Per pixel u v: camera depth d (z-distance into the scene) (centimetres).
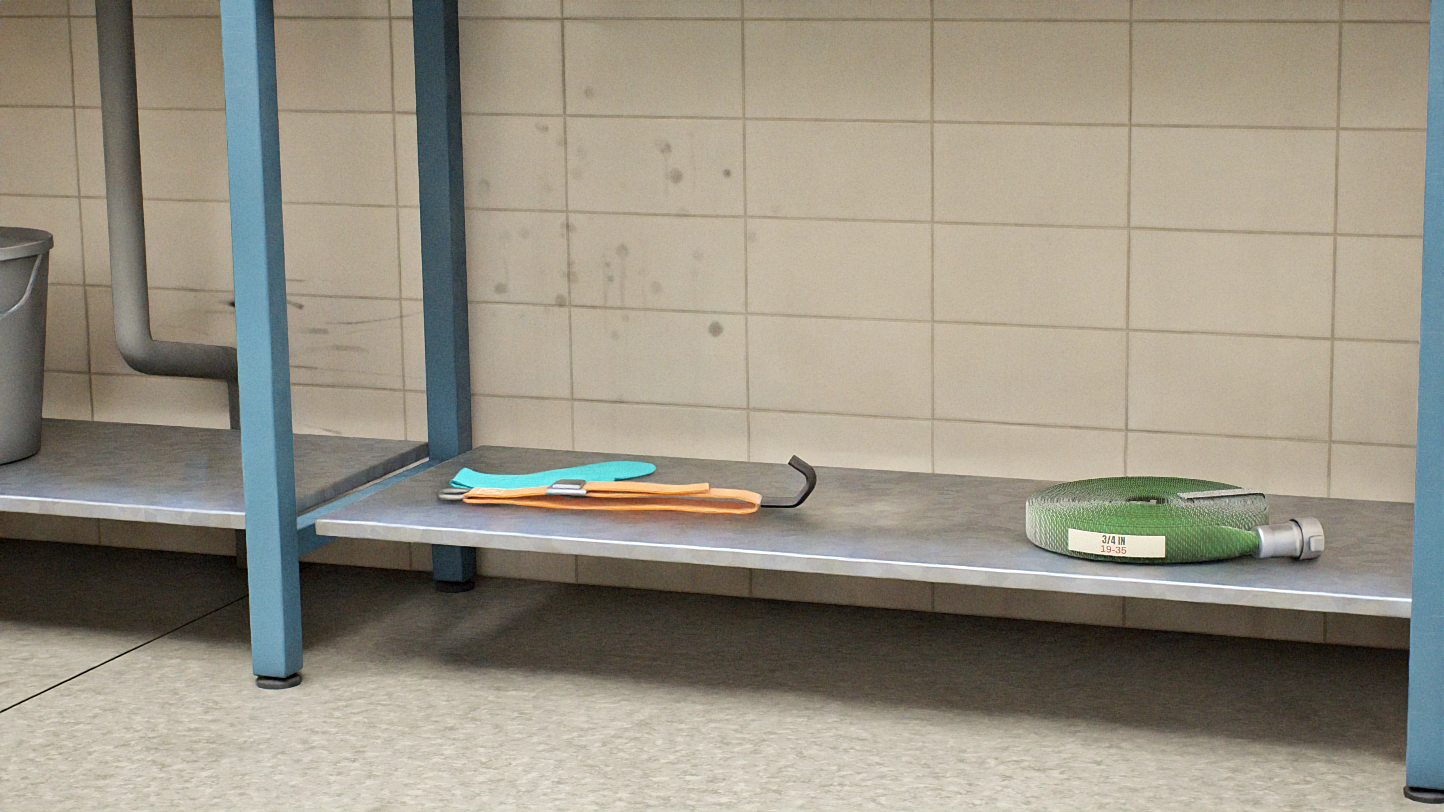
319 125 336.8
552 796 258.6
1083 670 296.5
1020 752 269.4
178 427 342.0
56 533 360.9
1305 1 293.4
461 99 329.6
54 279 354.0
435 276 326.0
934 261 312.9
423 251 326.0
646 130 322.1
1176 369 305.4
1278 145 297.1
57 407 357.4
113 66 311.9
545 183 327.8
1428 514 248.5
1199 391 304.9
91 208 350.1
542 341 331.6
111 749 274.7
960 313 312.8
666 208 322.9
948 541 278.1
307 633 315.7
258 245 285.3
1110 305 306.6
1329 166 295.6
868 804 255.1
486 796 258.9
